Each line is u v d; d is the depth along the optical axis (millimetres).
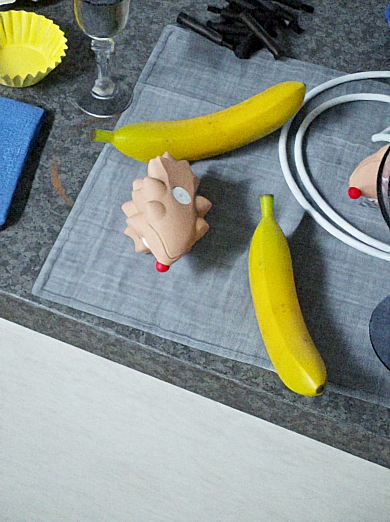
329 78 1067
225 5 1112
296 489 1060
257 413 903
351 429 870
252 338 902
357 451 891
